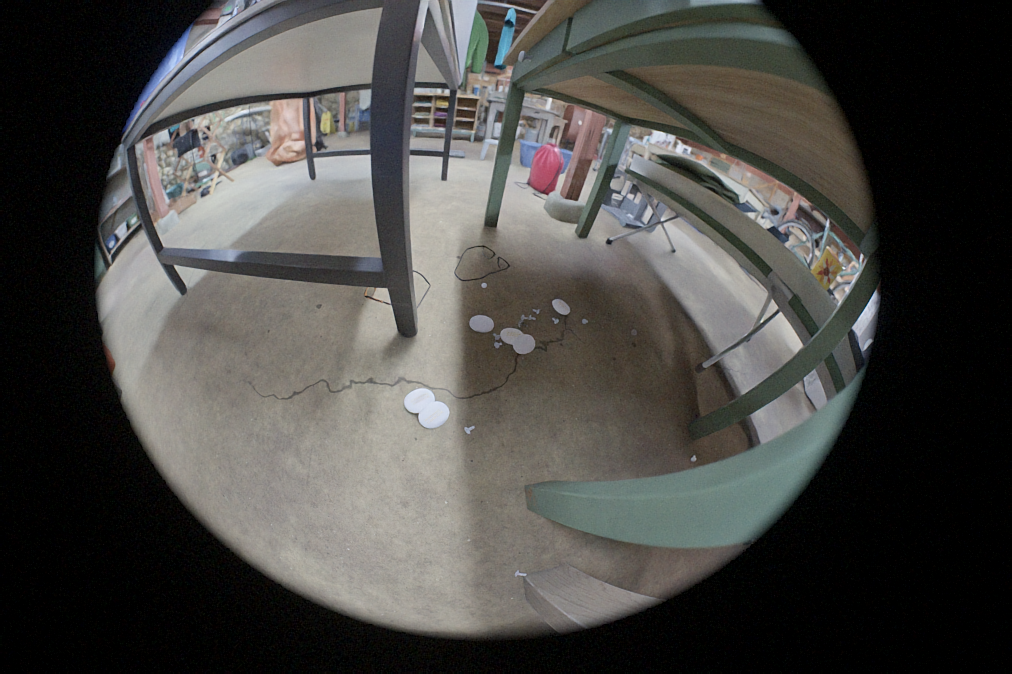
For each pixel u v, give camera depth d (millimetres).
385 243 329
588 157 1023
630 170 895
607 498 109
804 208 1329
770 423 253
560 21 221
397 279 382
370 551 116
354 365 422
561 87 525
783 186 2147
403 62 166
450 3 183
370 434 315
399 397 391
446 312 595
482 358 501
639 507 75
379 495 222
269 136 2677
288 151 1649
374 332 503
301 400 320
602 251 1018
